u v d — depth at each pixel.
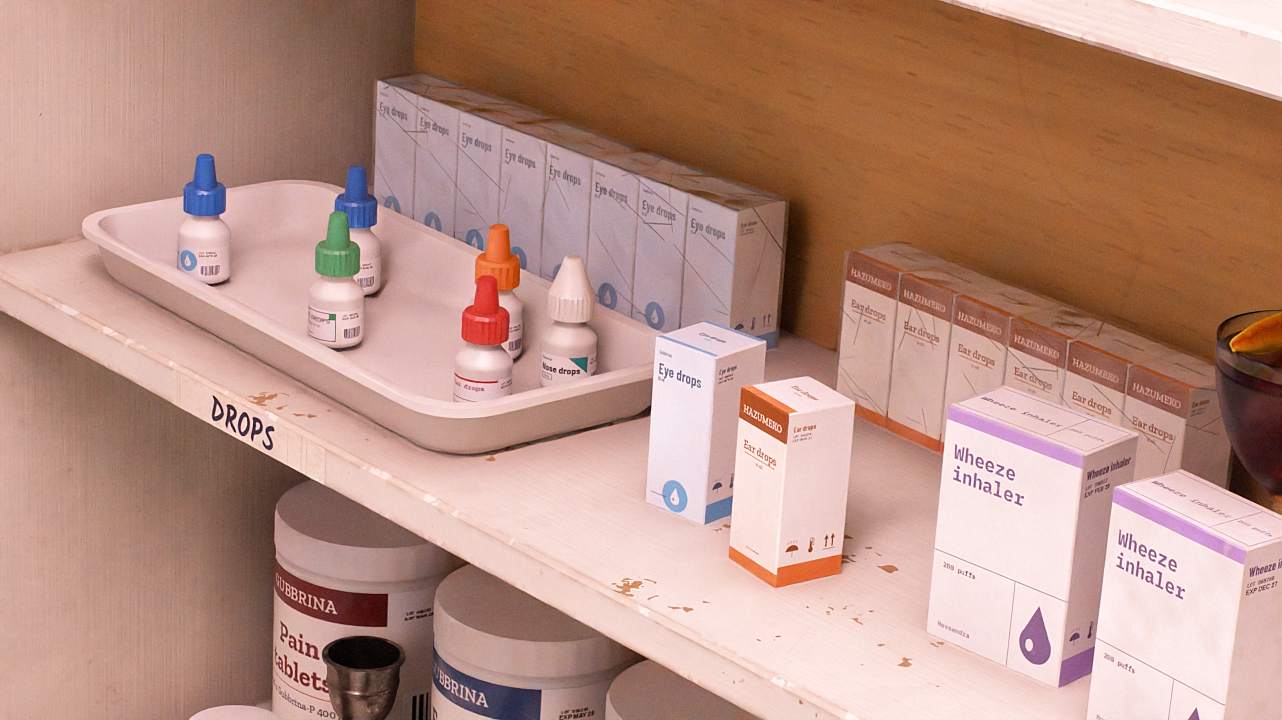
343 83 1.626
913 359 1.337
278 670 1.635
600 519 1.246
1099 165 1.310
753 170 1.472
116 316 1.438
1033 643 1.126
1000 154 1.351
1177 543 1.043
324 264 1.391
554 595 1.207
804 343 1.458
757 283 1.427
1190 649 1.047
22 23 1.482
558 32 1.559
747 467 1.196
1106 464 1.103
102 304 1.453
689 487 1.246
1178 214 1.283
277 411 1.337
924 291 1.324
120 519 1.614
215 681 1.692
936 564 1.151
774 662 1.131
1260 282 1.258
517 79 1.591
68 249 1.526
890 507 1.276
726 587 1.191
